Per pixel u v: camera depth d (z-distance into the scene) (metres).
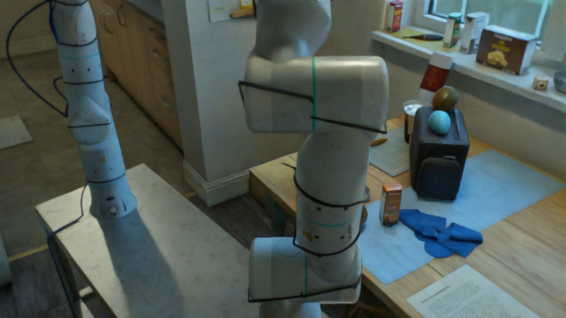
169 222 1.620
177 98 2.580
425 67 1.899
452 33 1.810
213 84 2.343
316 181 0.674
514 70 1.617
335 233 0.748
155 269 1.438
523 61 1.590
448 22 1.806
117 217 1.643
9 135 3.347
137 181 1.826
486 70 1.660
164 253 1.495
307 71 0.604
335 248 0.778
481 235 1.296
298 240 0.820
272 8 0.637
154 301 1.335
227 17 2.212
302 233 0.786
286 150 2.803
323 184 0.672
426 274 1.199
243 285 1.379
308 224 0.753
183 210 1.673
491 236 1.313
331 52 2.373
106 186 1.590
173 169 2.979
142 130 3.406
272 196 1.516
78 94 1.359
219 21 2.213
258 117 0.613
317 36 0.658
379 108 0.603
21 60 4.596
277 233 1.695
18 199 2.745
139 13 2.846
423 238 1.302
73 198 1.742
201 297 1.344
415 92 1.984
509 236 1.312
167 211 1.670
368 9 2.067
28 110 3.698
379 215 1.367
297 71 0.604
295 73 0.603
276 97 0.600
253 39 2.352
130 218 1.641
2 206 2.693
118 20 3.114
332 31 2.317
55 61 4.565
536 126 1.583
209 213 2.610
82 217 1.650
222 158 2.575
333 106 0.602
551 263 1.226
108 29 3.580
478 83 1.718
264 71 0.606
